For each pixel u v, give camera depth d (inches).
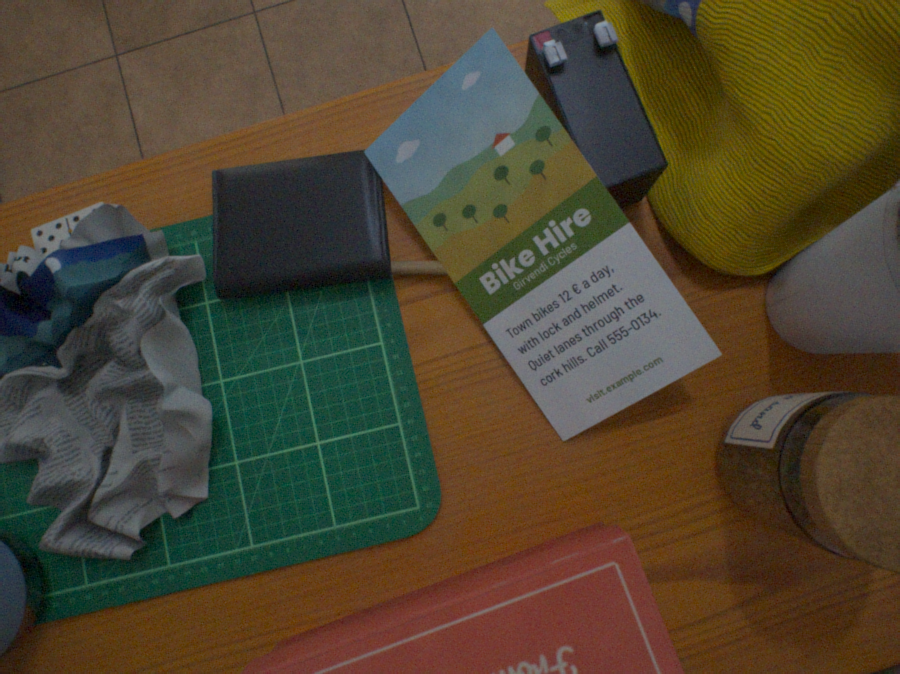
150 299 13.12
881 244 9.04
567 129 12.14
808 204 12.89
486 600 10.92
